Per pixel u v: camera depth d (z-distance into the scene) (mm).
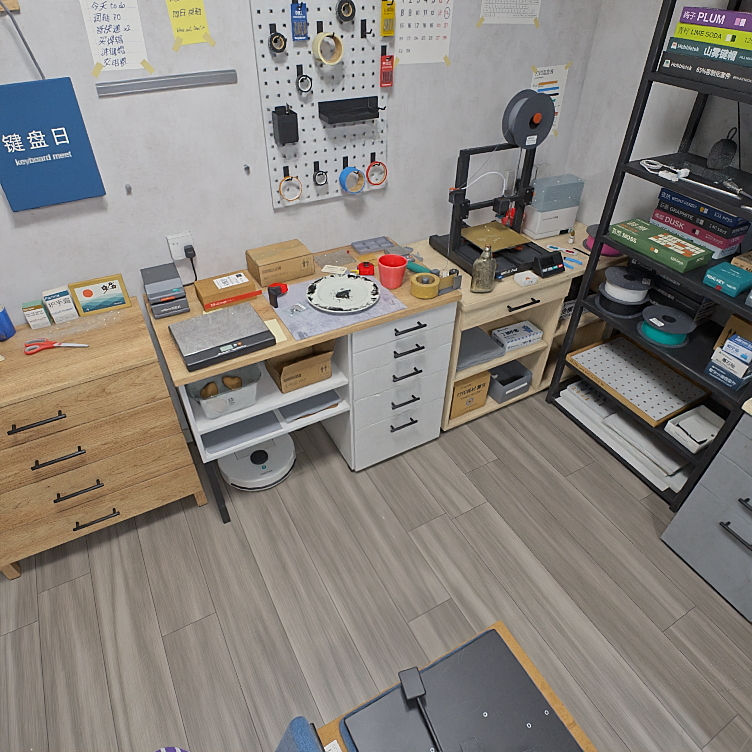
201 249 1850
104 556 1891
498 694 1190
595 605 1768
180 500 2094
